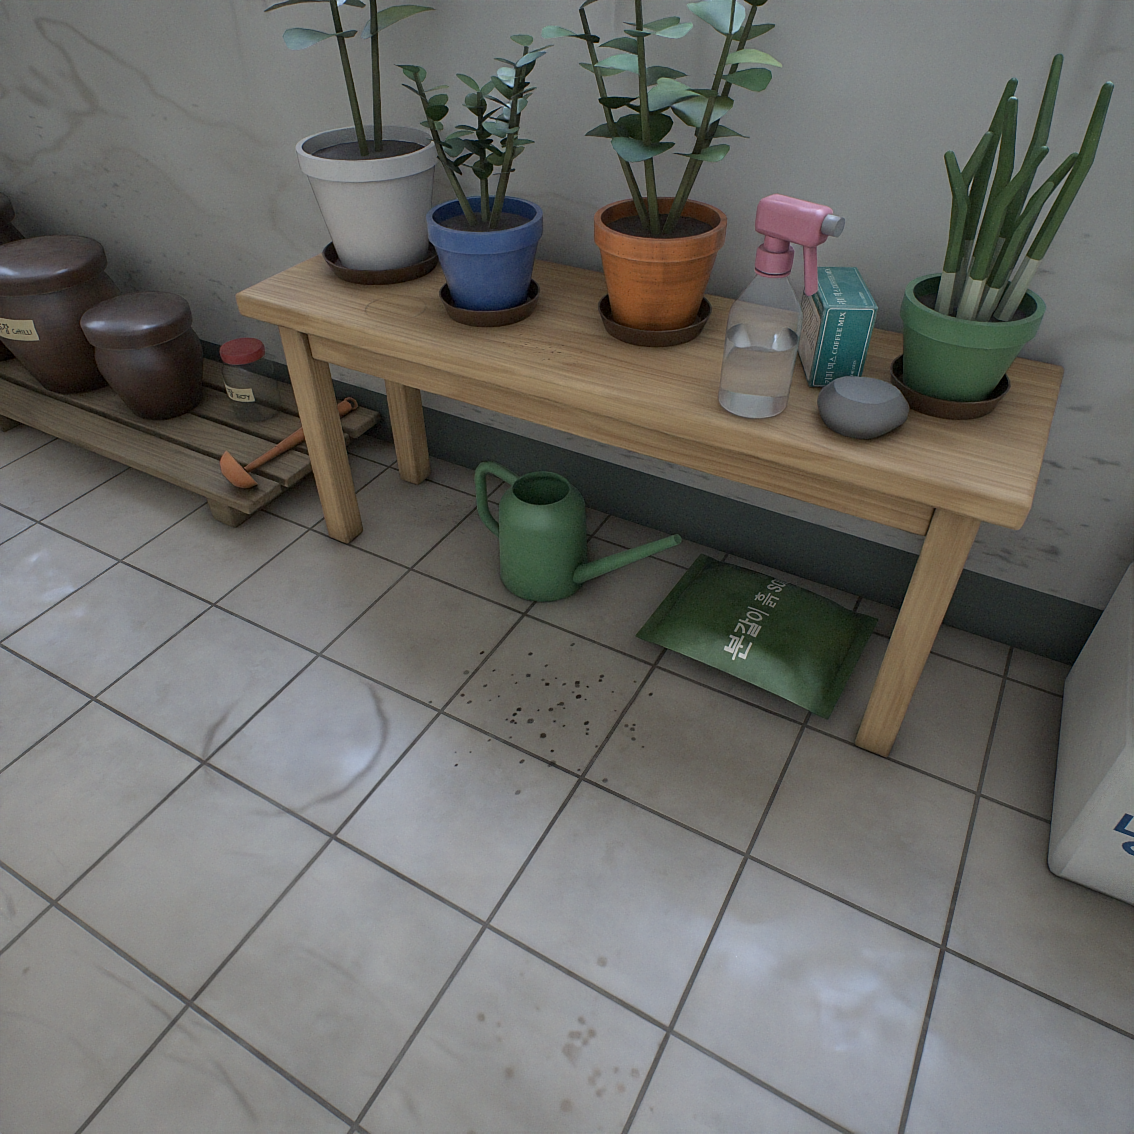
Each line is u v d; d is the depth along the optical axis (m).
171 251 1.527
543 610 1.186
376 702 1.063
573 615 1.178
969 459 0.748
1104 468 0.933
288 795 0.960
